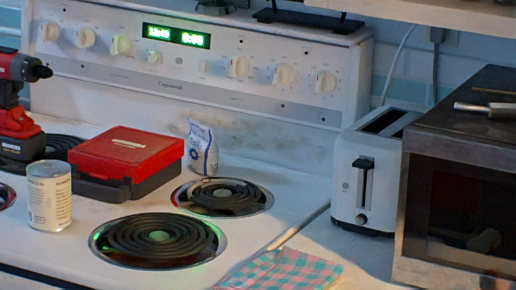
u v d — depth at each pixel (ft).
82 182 8.314
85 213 8.151
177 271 7.471
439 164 6.965
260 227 8.031
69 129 9.448
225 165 8.911
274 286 7.206
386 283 7.389
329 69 8.474
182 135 9.183
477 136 6.915
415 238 7.176
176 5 8.808
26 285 7.620
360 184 7.826
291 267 7.436
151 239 7.772
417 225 7.144
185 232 7.830
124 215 8.139
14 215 8.098
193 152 8.740
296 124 8.735
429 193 7.048
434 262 7.173
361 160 7.742
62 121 9.588
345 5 7.313
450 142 6.891
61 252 7.653
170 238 8.077
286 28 8.388
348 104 8.439
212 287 7.268
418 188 7.067
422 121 7.080
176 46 8.944
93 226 7.984
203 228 8.049
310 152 8.757
